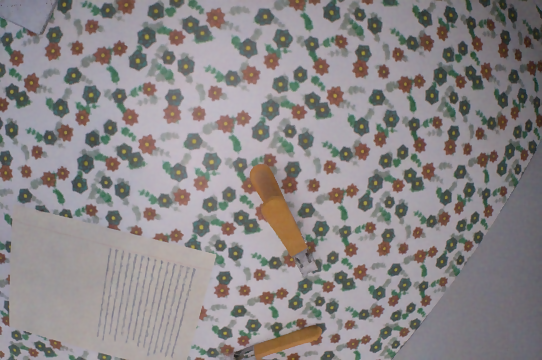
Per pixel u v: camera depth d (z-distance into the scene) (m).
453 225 0.408
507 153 0.370
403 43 0.333
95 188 0.401
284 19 0.332
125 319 0.462
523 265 0.340
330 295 0.445
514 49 0.321
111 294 0.449
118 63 0.352
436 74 0.343
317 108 0.365
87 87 0.361
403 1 0.316
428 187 0.391
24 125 0.375
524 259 0.341
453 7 0.312
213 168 0.391
